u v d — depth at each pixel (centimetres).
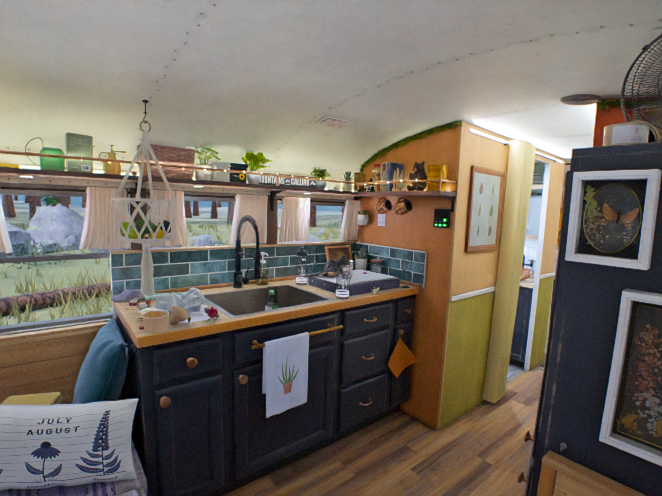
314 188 230.3
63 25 99.2
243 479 172.7
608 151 65.7
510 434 221.3
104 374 132.8
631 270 63.8
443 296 217.3
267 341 157.2
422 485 177.5
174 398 138.3
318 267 255.0
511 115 189.5
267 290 214.1
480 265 234.1
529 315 311.9
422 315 230.3
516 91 151.6
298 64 131.1
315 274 222.1
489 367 255.1
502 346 248.1
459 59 122.6
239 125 183.8
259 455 168.0
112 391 135.1
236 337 153.0
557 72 125.6
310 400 184.5
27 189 146.4
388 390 227.0
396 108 180.9
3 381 143.2
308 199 237.0
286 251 236.4
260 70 135.0
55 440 105.3
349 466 190.1
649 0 71.9
